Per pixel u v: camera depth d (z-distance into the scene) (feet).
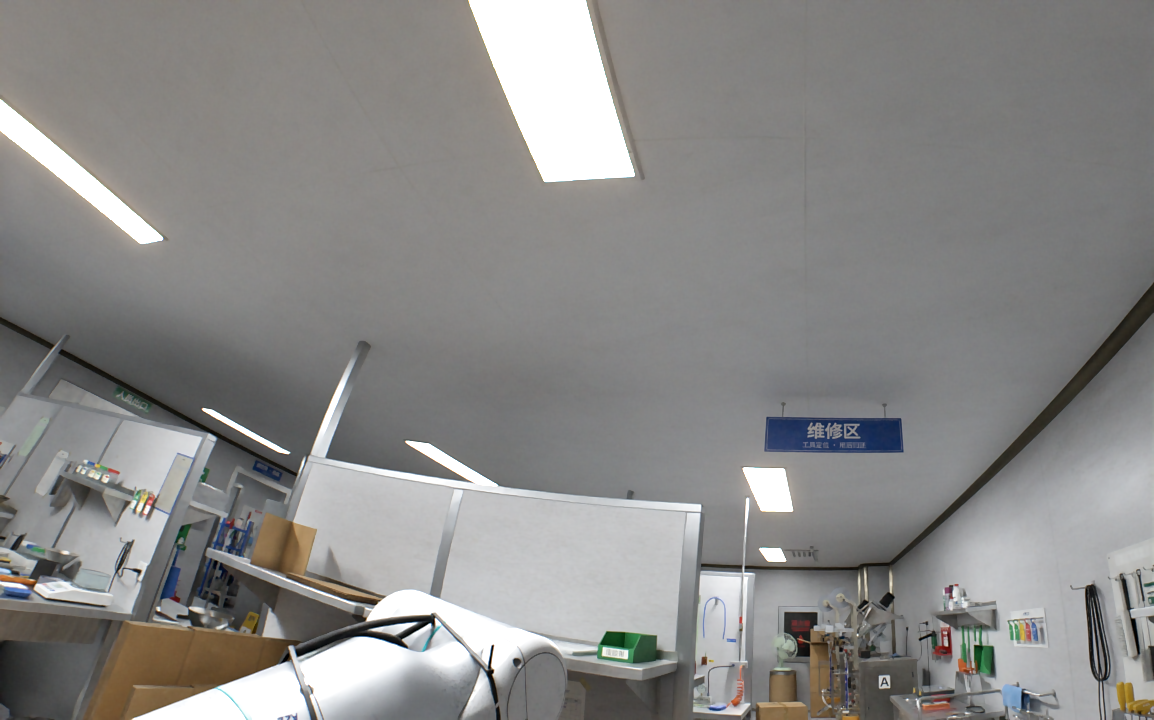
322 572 3.745
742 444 8.782
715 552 20.827
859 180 3.842
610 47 2.726
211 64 1.874
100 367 6.233
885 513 13.809
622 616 4.166
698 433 8.331
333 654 0.566
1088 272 4.827
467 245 4.161
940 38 2.809
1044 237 4.398
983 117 3.323
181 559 8.546
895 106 3.260
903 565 20.832
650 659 3.737
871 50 2.889
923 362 6.351
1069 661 6.330
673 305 5.188
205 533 9.775
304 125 2.625
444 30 2.363
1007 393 7.216
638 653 3.515
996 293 5.132
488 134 3.146
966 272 4.837
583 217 4.013
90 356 5.636
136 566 2.911
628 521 4.701
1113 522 5.759
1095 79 2.988
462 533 4.364
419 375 6.501
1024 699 7.261
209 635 2.115
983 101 3.208
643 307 5.199
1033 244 4.482
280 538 3.313
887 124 3.390
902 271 4.816
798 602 24.238
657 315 5.336
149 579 2.910
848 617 19.439
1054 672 6.721
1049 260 4.675
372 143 2.966
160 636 1.673
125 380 7.013
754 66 2.958
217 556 2.711
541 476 11.106
